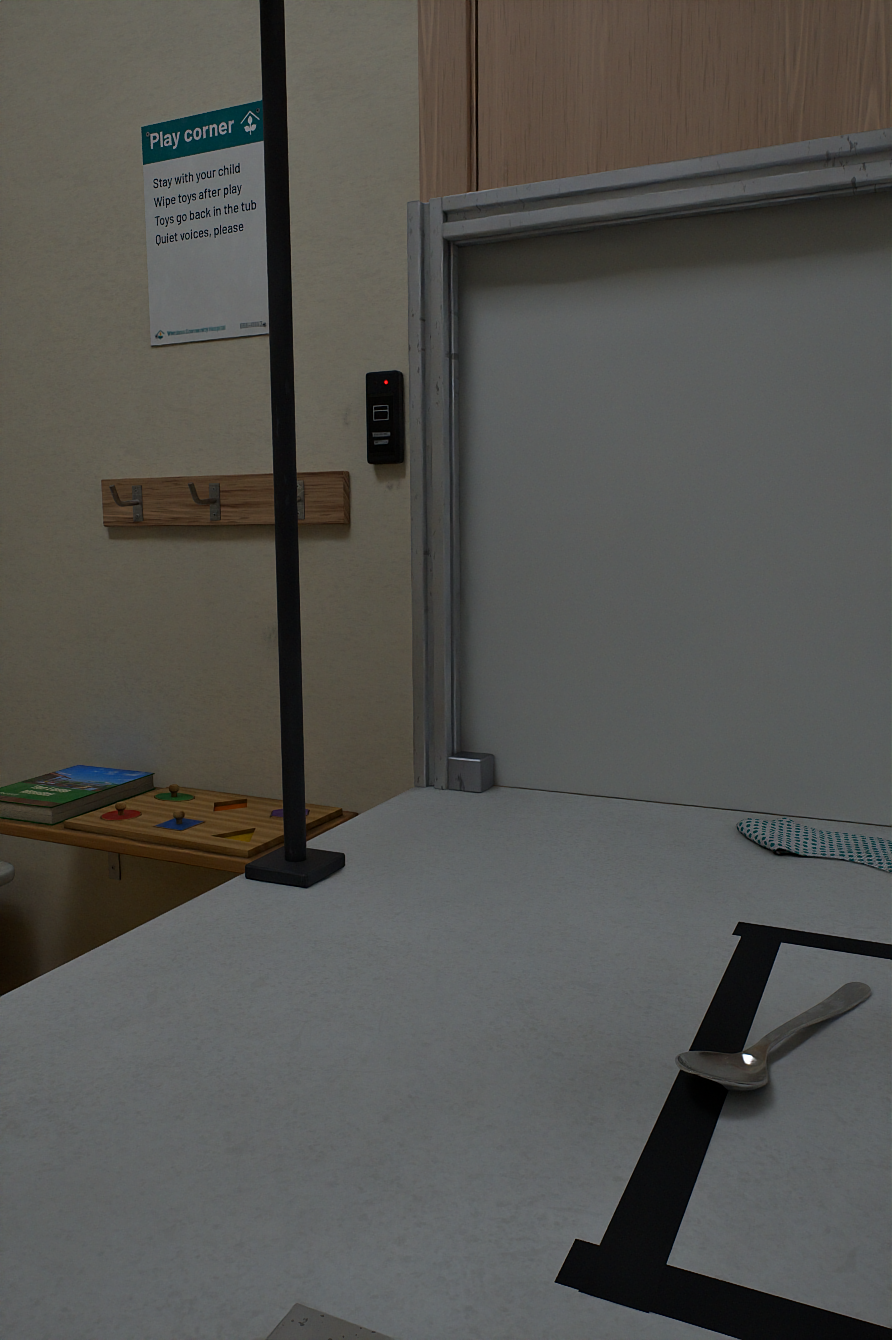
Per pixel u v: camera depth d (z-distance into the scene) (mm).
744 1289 384
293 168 1363
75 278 1542
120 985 645
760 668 1003
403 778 1404
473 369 1089
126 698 1599
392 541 1367
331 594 1418
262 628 1474
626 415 1028
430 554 1101
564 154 1209
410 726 1390
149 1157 468
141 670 1579
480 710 1133
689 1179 448
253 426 1439
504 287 1064
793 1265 396
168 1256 404
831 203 928
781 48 1097
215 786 1545
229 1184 448
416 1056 555
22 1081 533
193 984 645
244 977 655
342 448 1383
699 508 1009
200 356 1463
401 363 1331
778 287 955
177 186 1441
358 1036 577
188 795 1495
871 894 793
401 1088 524
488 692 1127
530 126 1222
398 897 795
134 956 688
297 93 1348
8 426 1636
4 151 1571
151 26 1431
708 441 998
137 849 1305
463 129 1245
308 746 1464
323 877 836
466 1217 425
